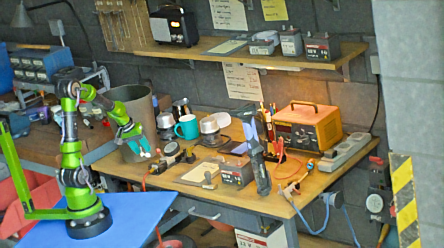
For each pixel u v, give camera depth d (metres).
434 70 1.654
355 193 3.142
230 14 3.188
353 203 3.174
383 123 2.886
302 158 2.861
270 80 3.198
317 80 3.019
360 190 3.115
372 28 2.736
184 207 2.925
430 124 1.722
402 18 1.654
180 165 3.031
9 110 3.902
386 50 1.718
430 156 1.761
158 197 2.757
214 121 3.113
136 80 3.845
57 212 2.610
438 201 1.800
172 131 3.301
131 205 2.740
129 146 3.113
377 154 2.977
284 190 2.601
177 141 3.279
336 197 2.601
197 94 3.569
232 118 3.405
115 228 2.597
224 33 3.265
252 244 3.283
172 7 3.423
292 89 3.133
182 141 3.268
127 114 3.033
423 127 1.738
